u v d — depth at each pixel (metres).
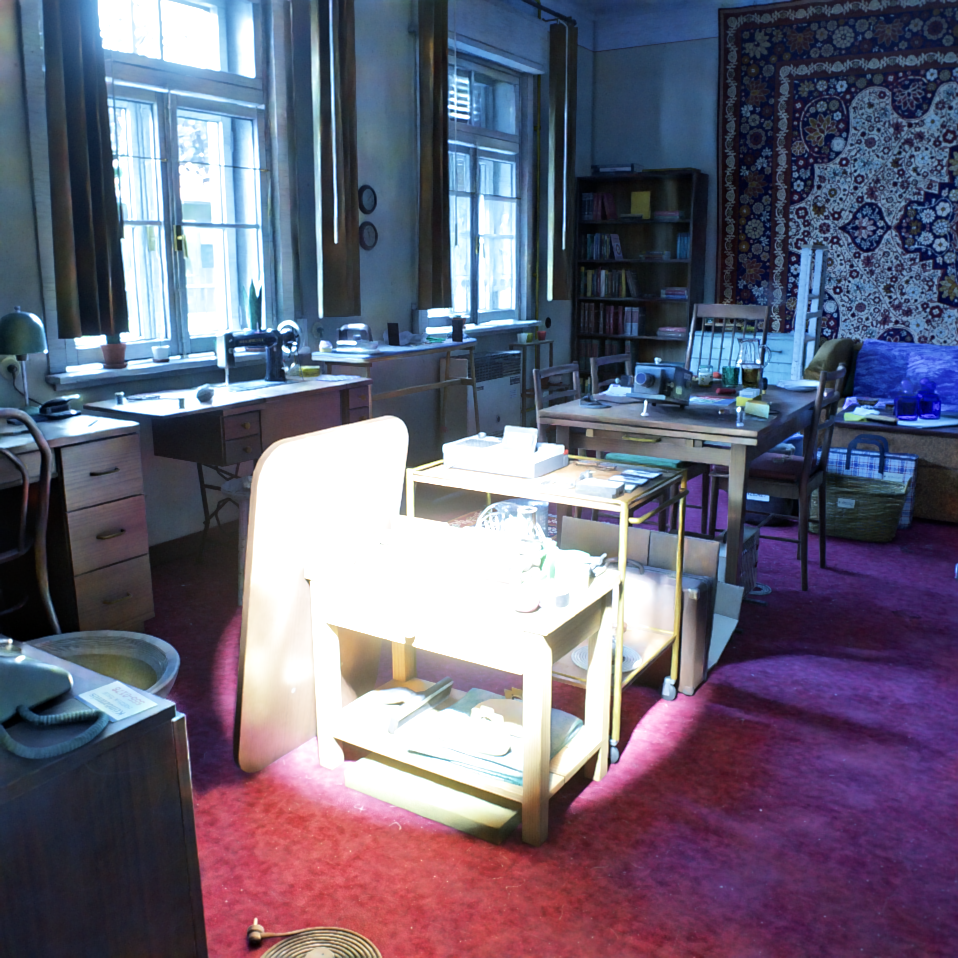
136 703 1.019
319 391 3.867
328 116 4.245
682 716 2.641
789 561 4.014
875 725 2.572
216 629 3.279
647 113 6.768
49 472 2.709
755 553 3.490
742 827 2.109
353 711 2.428
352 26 4.247
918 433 4.511
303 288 4.565
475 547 2.397
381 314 5.112
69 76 3.137
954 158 5.729
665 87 6.658
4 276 3.249
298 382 4.036
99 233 3.288
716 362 6.426
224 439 3.473
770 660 3.010
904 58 5.768
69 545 2.904
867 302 6.173
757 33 6.230
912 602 3.513
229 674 2.918
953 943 1.717
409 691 2.404
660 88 6.680
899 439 4.582
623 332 6.950
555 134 6.097
